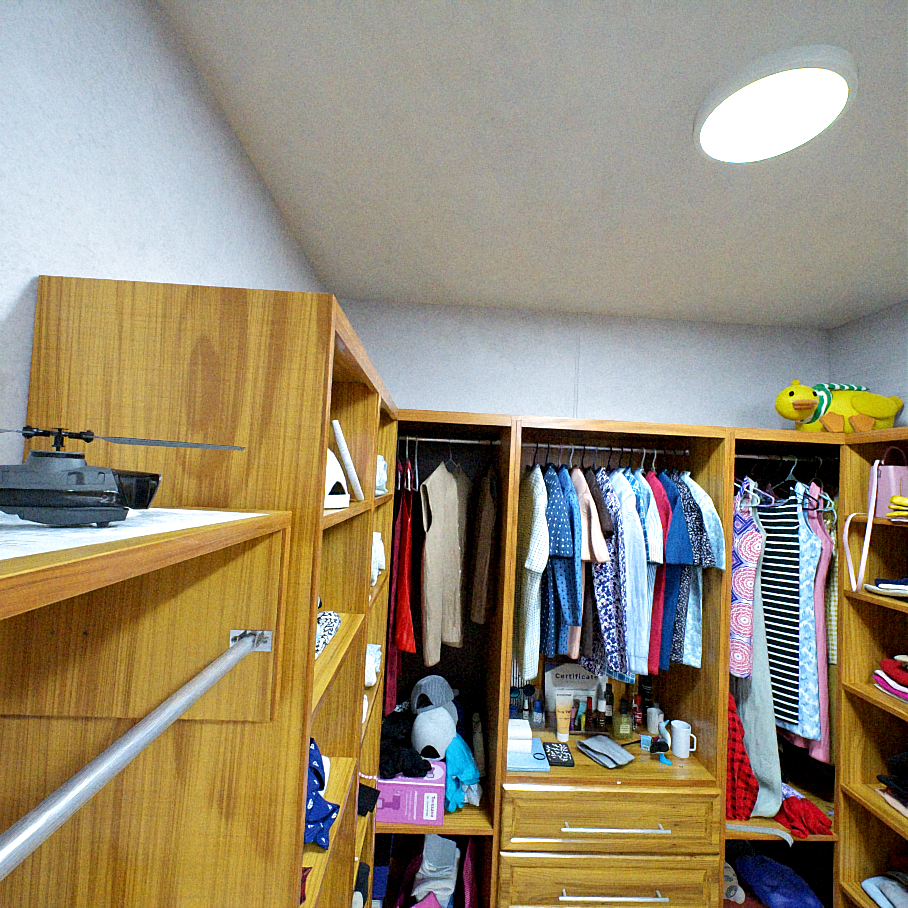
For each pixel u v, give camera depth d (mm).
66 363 635
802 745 1914
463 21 877
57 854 611
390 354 2284
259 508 639
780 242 1589
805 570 1892
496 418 1739
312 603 637
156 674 584
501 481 1935
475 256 1795
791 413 1946
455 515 1968
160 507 574
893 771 1640
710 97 1003
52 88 652
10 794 611
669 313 2278
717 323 2362
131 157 818
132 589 586
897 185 1273
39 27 627
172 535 349
